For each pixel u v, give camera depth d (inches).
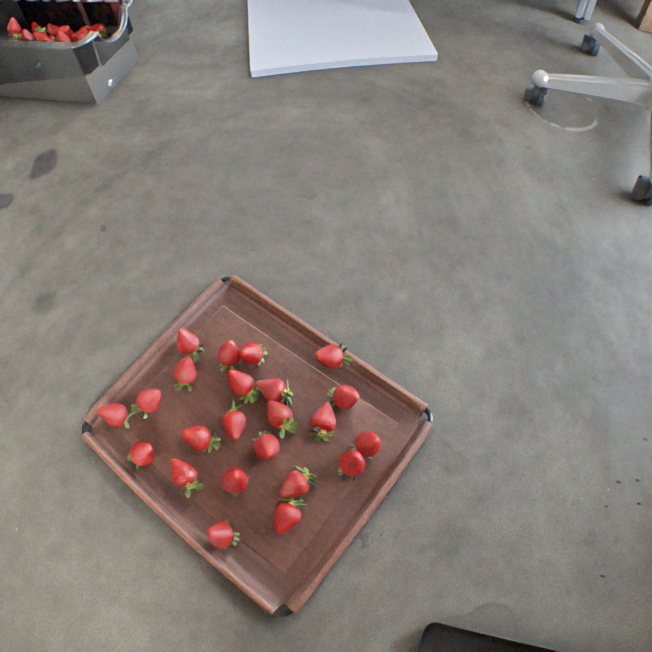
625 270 34.33
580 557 24.84
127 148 42.25
